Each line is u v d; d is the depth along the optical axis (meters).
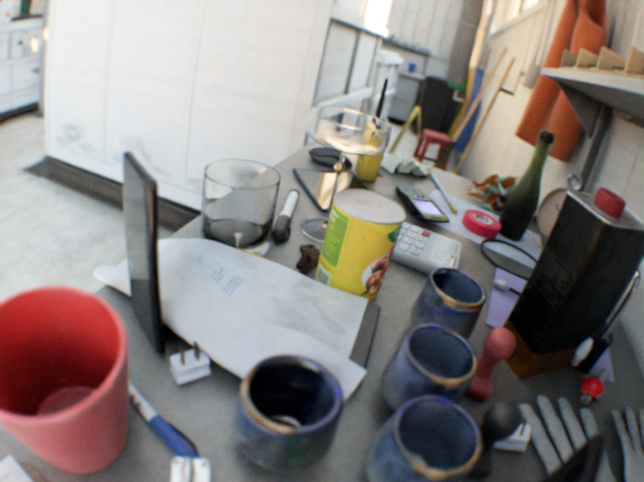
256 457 0.216
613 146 0.674
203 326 0.306
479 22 4.753
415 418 0.249
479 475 0.240
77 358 0.235
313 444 0.208
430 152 4.745
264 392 0.267
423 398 0.234
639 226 0.277
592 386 0.314
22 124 3.247
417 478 0.191
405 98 5.990
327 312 0.368
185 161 1.886
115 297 0.348
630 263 0.291
